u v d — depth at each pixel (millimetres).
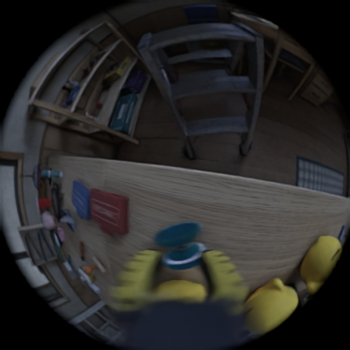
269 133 713
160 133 997
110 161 199
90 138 782
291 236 100
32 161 298
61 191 300
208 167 872
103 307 598
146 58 232
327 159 424
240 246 129
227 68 495
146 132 1041
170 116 974
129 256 185
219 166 847
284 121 650
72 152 636
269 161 720
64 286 304
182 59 395
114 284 214
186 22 378
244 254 125
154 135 1014
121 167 189
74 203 220
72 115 387
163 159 981
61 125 465
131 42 641
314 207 85
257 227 123
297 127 596
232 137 817
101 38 303
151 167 171
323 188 456
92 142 813
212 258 77
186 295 104
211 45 581
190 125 623
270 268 105
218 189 143
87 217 200
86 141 749
